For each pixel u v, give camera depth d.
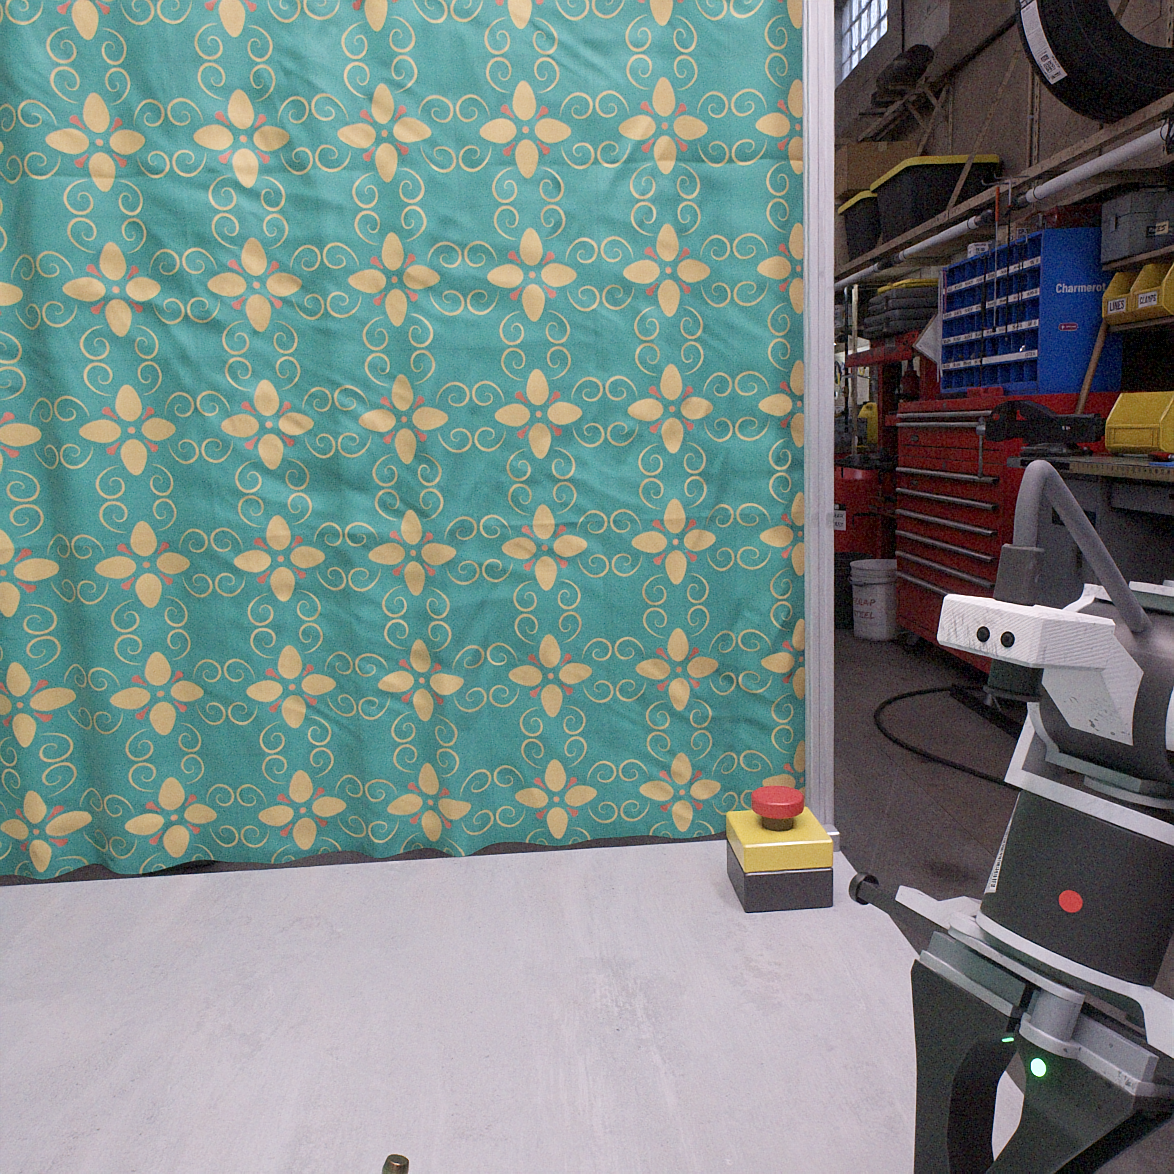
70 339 0.794
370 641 0.846
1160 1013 0.305
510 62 0.786
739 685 0.895
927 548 4.243
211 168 0.784
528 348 0.820
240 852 0.877
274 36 0.776
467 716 0.863
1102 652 0.297
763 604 0.871
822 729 0.857
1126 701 0.316
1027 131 4.442
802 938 0.713
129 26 0.768
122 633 0.834
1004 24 4.579
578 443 0.842
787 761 0.891
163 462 0.827
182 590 0.844
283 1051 0.606
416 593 0.852
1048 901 0.321
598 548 0.858
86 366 0.800
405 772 0.877
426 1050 0.601
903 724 3.581
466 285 0.820
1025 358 3.599
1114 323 3.352
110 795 0.853
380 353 0.821
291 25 0.772
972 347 4.125
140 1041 0.622
